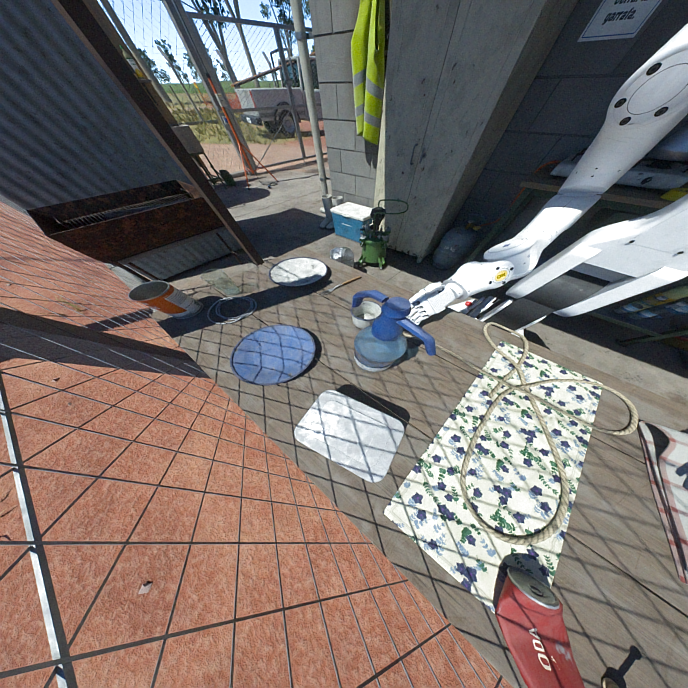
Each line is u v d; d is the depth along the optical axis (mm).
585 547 266
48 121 890
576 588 245
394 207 1495
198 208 993
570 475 314
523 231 409
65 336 386
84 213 998
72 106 904
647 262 348
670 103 233
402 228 1610
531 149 1062
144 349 543
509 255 352
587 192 404
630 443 341
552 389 401
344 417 316
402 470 322
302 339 475
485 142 999
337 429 306
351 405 329
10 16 716
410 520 284
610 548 265
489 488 305
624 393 395
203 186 837
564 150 1001
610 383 408
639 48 718
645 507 290
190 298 526
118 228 847
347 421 313
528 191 915
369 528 280
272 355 459
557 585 246
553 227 385
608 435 349
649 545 266
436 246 1808
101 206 1022
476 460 328
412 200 1368
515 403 384
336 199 2002
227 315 545
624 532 274
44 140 918
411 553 265
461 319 524
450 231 1474
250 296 593
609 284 432
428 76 867
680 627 226
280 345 476
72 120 929
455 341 480
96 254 874
